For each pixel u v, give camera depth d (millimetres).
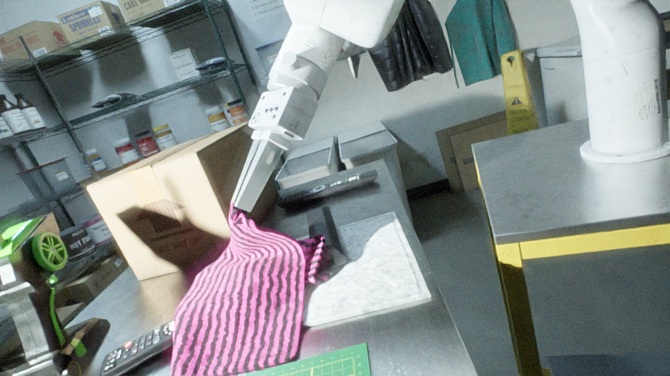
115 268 2386
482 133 2705
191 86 2658
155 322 528
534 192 547
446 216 2503
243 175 485
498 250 481
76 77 2690
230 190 677
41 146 2558
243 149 785
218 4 2505
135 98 2333
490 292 1688
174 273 675
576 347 1296
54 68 2673
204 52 2609
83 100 2744
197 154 598
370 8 405
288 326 407
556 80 2374
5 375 1631
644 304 1371
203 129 2792
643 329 1279
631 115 526
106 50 2623
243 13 2519
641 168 513
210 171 623
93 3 2223
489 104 2675
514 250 475
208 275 514
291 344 383
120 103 2286
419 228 2467
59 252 514
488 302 1633
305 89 472
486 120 2699
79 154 2872
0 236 453
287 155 2841
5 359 1708
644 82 506
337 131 2769
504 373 1291
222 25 2548
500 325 1493
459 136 2724
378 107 2703
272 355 377
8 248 447
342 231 602
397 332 357
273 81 474
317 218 630
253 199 475
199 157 601
